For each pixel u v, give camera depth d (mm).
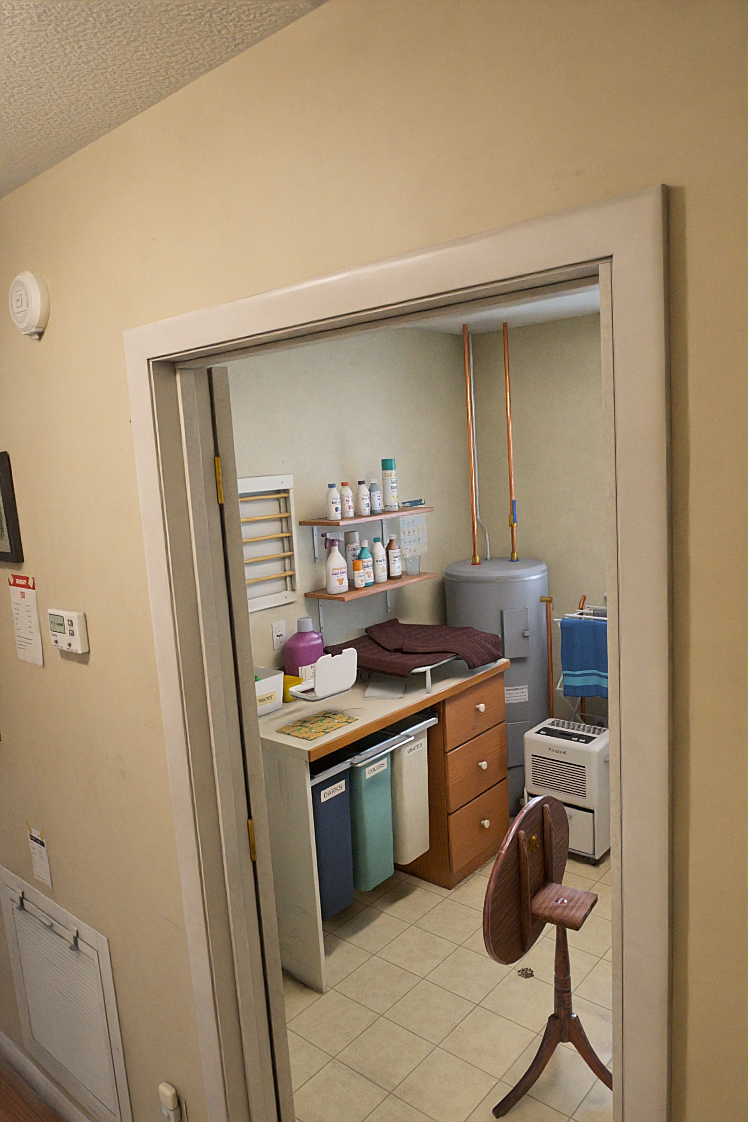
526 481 4061
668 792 852
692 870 860
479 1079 2259
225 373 1494
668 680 834
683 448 800
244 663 1569
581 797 3331
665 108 760
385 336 3657
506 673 3702
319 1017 2558
